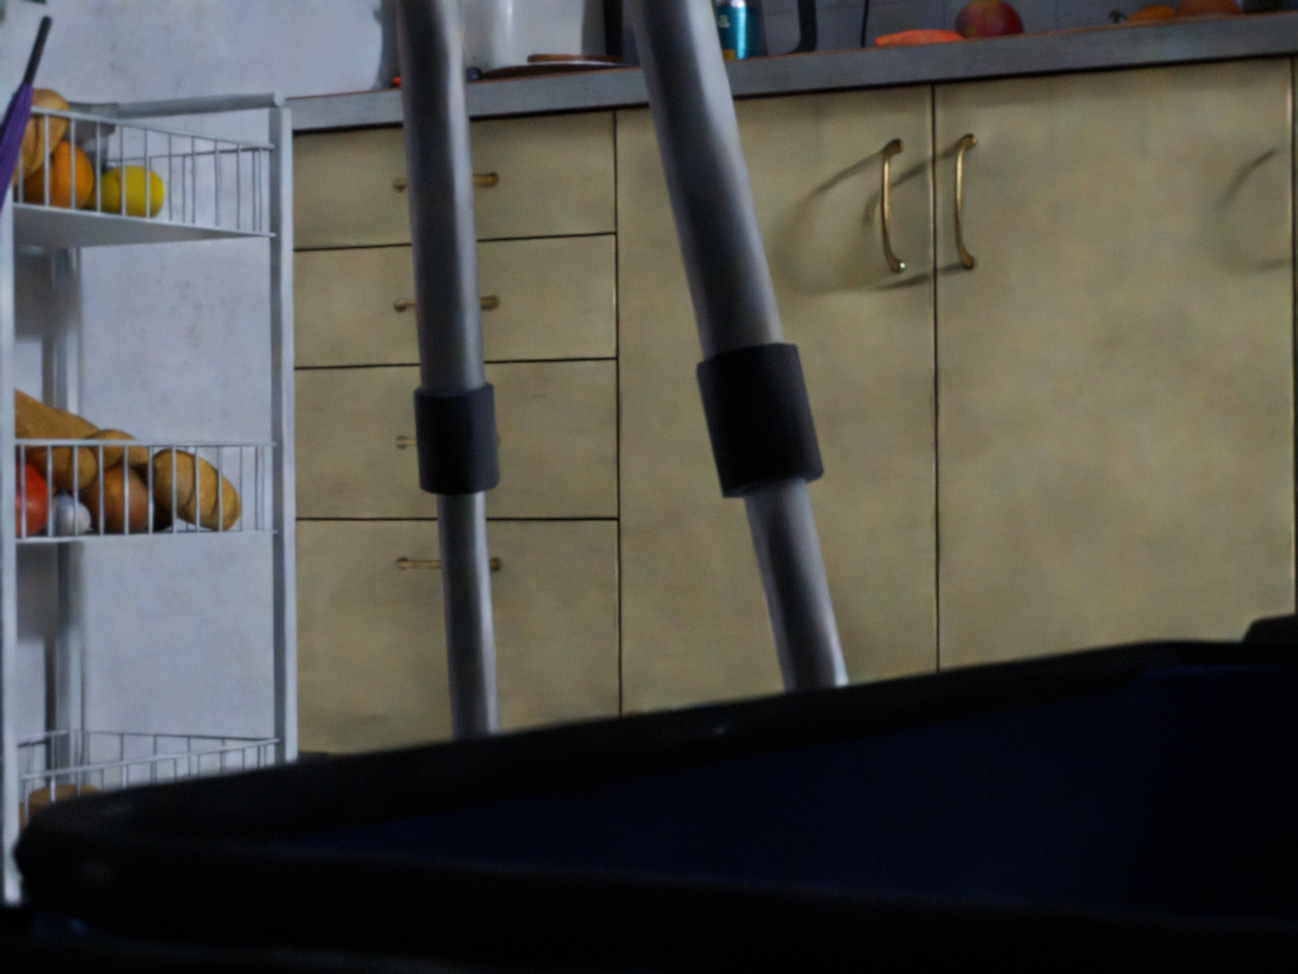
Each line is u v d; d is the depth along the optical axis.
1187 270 2.936
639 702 3.244
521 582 3.317
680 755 0.296
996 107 3.035
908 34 3.107
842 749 0.330
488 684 1.204
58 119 2.656
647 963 0.169
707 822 0.302
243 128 3.403
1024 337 3.021
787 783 0.318
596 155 3.266
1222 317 2.919
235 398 3.386
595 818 0.283
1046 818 0.383
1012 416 3.028
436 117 1.139
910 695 0.344
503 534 3.329
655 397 3.232
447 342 1.162
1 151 2.415
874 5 3.728
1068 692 0.388
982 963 0.158
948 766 0.355
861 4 3.737
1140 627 2.963
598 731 0.283
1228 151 2.915
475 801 0.264
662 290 3.227
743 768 0.309
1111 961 0.155
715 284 0.889
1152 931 0.155
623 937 0.170
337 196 3.436
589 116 3.270
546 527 3.301
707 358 0.891
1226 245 2.917
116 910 0.190
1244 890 0.417
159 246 3.265
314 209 3.452
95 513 2.795
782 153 3.154
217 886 0.185
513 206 3.319
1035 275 3.015
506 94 3.291
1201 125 2.928
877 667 3.104
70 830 0.198
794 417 0.880
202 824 0.228
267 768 0.241
